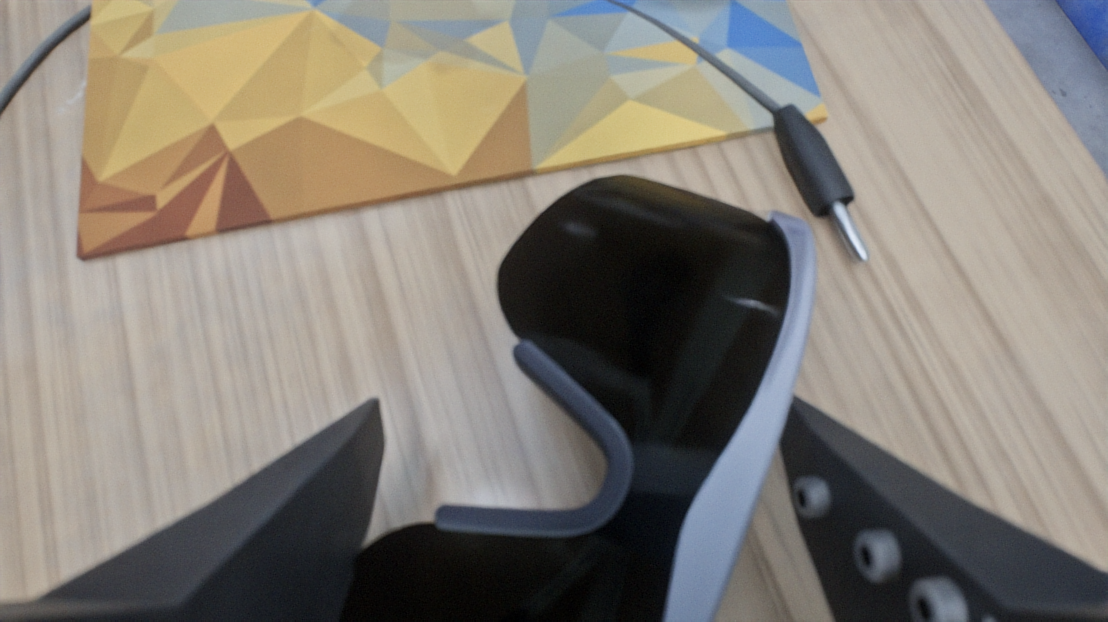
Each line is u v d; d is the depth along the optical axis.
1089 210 0.156
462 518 0.110
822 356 0.150
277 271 0.165
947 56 0.172
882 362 0.149
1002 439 0.142
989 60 0.170
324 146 0.172
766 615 0.135
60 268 0.169
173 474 0.151
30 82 0.188
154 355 0.160
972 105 0.167
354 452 0.111
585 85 0.172
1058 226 0.156
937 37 0.173
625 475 0.108
